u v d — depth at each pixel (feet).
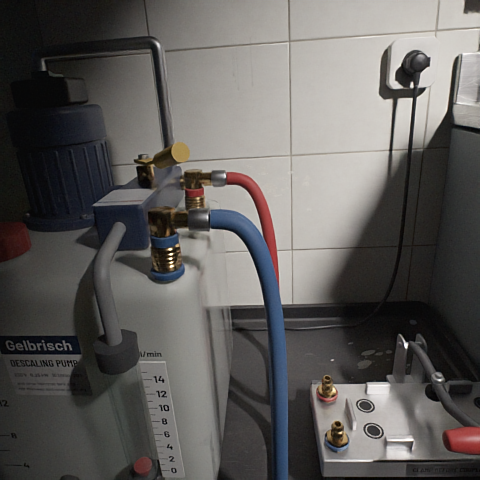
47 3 2.163
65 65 2.280
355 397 1.685
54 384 1.250
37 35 2.247
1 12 2.212
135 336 1.094
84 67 2.278
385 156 2.353
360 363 2.210
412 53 2.047
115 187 1.717
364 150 2.351
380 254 2.593
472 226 2.058
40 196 1.583
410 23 2.084
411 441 1.405
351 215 2.507
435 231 2.509
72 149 1.539
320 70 2.200
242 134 2.361
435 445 1.431
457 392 1.659
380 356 2.256
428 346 2.308
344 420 1.572
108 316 1.024
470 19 2.055
